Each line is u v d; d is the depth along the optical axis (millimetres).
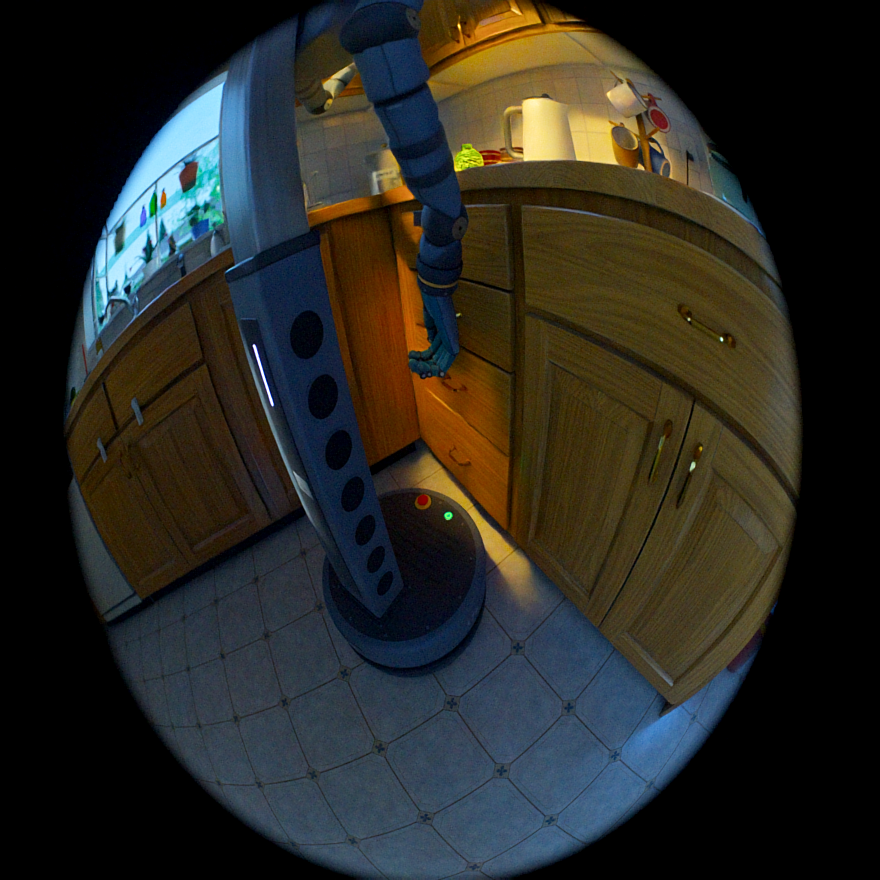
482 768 497
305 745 545
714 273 194
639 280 308
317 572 991
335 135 1044
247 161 211
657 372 346
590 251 360
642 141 391
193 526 816
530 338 541
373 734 591
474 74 750
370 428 1142
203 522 839
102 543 494
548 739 518
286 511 1035
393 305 1005
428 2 401
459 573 698
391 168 989
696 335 254
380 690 688
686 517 333
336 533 477
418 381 1119
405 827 370
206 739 437
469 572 697
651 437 371
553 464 604
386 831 355
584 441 507
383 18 101
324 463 412
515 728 565
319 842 272
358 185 1234
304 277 319
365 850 286
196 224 976
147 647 612
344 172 1165
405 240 801
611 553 512
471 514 1105
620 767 363
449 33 479
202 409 736
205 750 394
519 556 949
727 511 255
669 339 297
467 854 279
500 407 702
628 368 376
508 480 781
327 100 507
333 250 818
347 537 482
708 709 296
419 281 401
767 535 166
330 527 483
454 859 267
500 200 487
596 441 481
